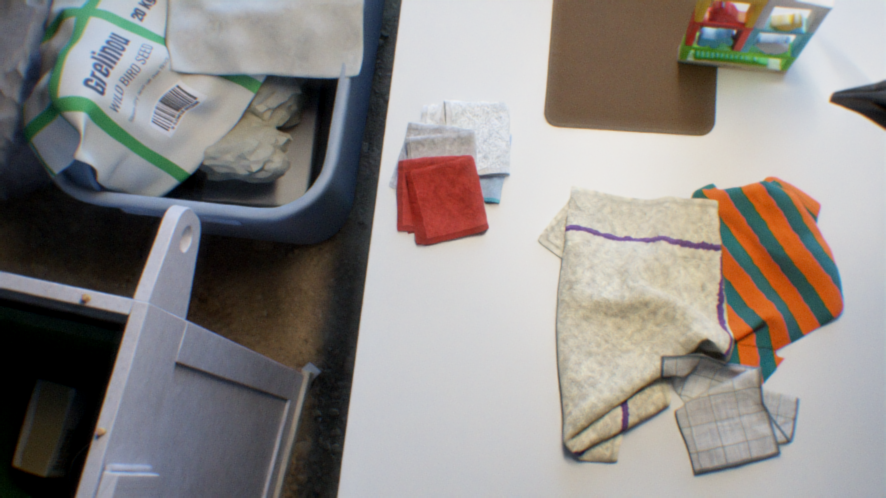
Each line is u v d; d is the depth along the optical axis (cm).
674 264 119.7
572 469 116.7
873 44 126.6
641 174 124.8
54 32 158.6
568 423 115.4
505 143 125.5
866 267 119.7
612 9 130.4
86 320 138.2
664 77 127.5
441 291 123.1
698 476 115.3
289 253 199.6
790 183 122.9
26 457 142.4
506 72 129.6
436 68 130.6
